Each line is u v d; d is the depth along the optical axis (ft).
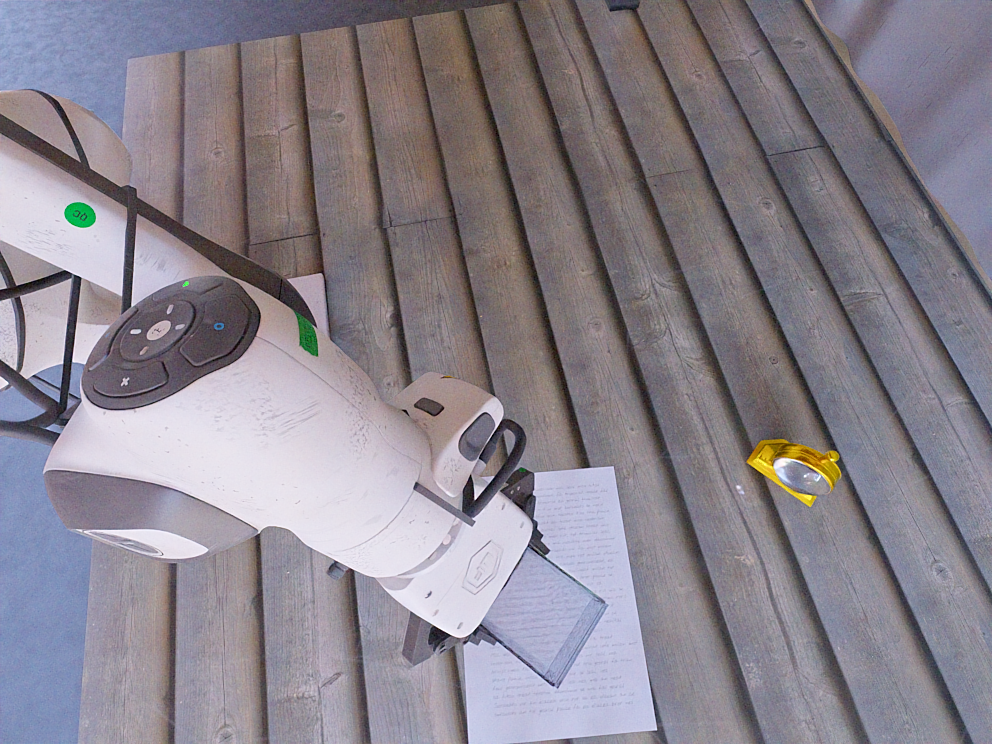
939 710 1.938
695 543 2.163
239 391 0.639
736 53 3.212
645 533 2.179
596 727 1.928
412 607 1.101
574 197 2.821
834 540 2.162
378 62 3.213
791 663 1.999
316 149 2.962
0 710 4.144
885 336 2.500
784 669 1.992
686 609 2.072
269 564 2.148
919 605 2.069
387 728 1.934
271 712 1.956
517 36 3.286
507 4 3.397
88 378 0.655
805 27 3.291
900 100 2.932
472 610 1.230
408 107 3.073
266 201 2.831
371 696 1.972
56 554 4.574
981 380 2.414
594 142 2.961
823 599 2.080
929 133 2.766
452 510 0.948
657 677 1.986
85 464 0.777
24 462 4.877
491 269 2.659
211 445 0.649
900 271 2.632
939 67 2.683
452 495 0.993
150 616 2.081
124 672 2.009
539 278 2.637
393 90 3.125
